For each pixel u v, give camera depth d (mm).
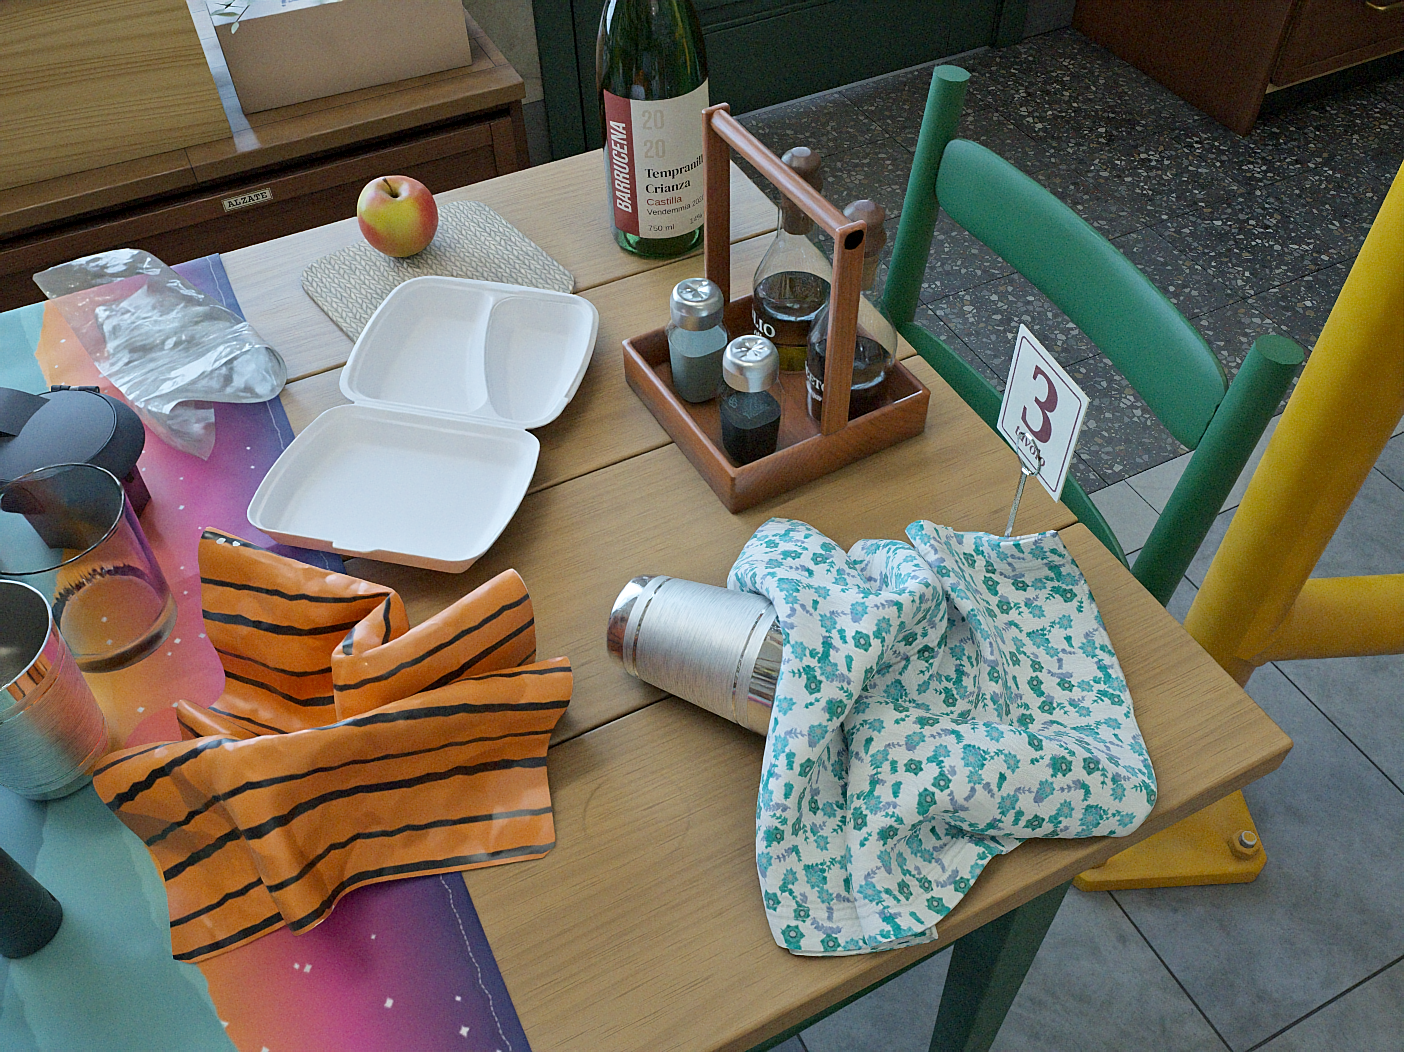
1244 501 1045
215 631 629
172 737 640
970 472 759
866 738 589
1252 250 2170
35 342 866
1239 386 681
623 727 639
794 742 560
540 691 577
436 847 583
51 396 719
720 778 617
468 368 829
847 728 606
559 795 612
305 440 751
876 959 553
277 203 1506
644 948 558
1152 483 1789
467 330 856
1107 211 2263
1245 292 2089
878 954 554
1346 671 1557
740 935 561
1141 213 2256
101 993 549
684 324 748
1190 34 2453
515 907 573
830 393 706
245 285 908
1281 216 2239
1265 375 665
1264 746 622
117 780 569
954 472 760
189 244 1491
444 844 585
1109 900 1358
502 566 716
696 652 601
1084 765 575
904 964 572
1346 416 909
